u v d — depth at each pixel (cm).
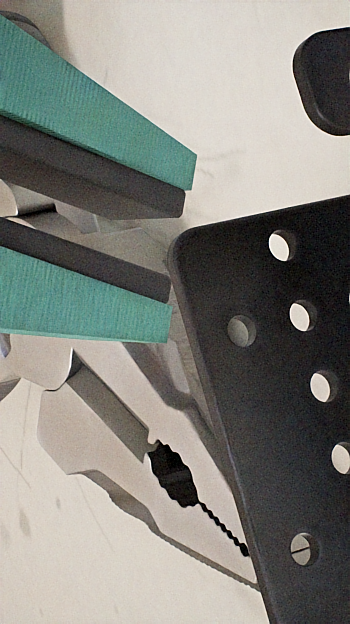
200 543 19.1
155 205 11.1
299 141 17.8
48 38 22.9
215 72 19.1
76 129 10.5
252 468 15.3
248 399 15.4
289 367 15.7
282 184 18.3
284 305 15.8
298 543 18.4
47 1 22.7
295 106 17.7
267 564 15.1
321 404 15.8
